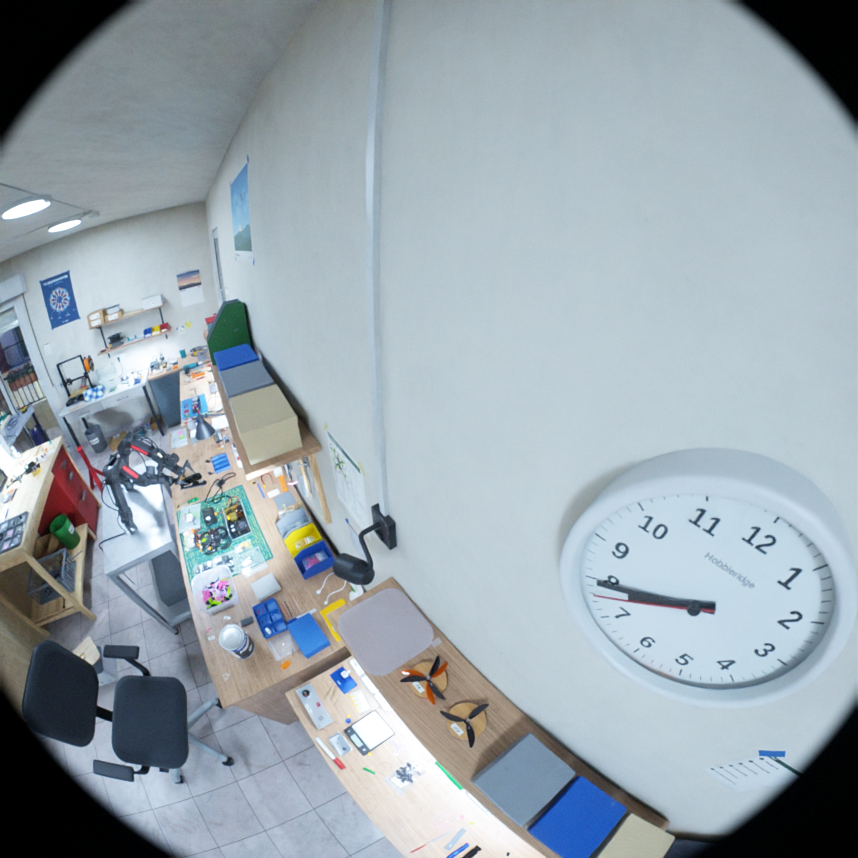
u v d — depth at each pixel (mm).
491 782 354
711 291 148
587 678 339
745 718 147
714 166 113
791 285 105
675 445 198
